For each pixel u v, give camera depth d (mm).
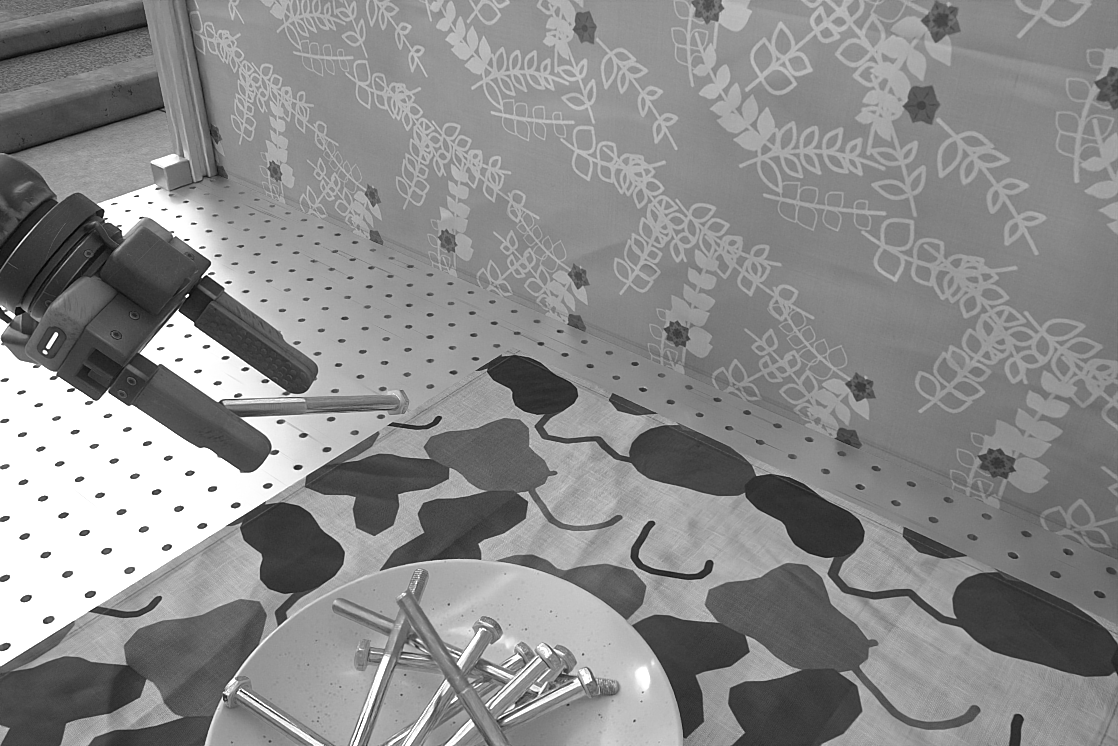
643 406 743
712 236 706
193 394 425
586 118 732
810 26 595
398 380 768
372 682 474
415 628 444
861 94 593
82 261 412
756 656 549
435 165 859
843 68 593
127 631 558
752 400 747
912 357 646
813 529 634
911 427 669
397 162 889
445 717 473
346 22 853
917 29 557
